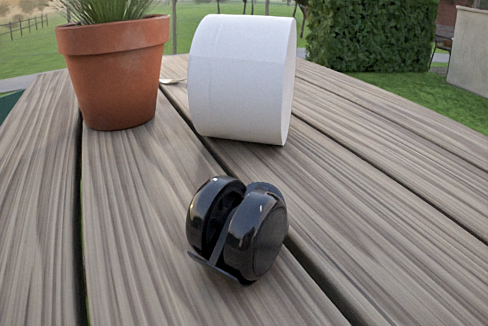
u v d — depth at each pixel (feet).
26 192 0.862
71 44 1.059
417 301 0.603
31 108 1.551
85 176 0.973
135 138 1.239
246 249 0.545
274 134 1.087
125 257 0.685
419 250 0.740
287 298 0.617
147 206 0.858
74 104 1.598
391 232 0.802
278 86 0.973
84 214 0.806
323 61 13.920
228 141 1.244
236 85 0.997
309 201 0.916
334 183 1.007
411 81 14.728
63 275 0.610
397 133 1.412
